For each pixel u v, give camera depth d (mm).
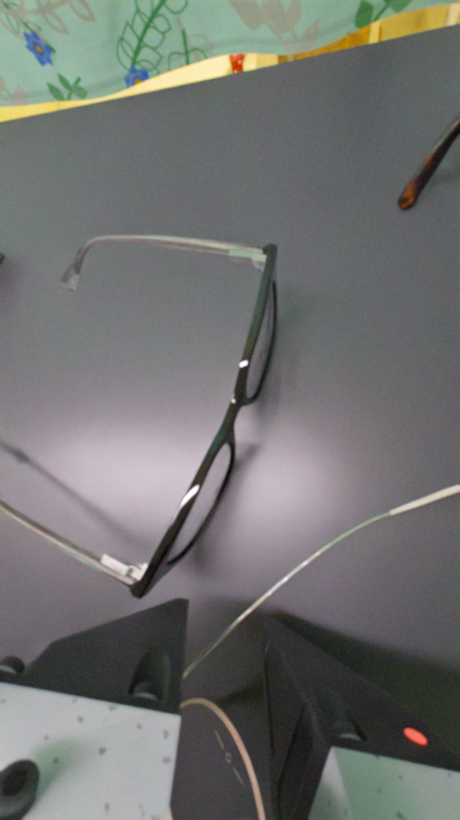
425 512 136
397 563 133
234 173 205
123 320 194
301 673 89
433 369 149
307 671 91
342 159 190
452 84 186
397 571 132
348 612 132
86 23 214
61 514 171
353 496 143
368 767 60
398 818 54
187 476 161
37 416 190
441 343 152
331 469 148
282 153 200
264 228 189
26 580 165
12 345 208
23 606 162
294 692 83
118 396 181
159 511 160
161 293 193
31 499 177
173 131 226
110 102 248
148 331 188
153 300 193
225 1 208
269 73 220
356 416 151
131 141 232
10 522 176
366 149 188
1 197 247
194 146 218
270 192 195
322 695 83
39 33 221
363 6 203
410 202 169
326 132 197
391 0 203
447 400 145
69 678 66
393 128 188
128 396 180
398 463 142
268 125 209
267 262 131
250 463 156
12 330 211
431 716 119
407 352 154
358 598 133
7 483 182
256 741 128
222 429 122
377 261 169
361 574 135
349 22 208
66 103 517
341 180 186
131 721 57
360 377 155
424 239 166
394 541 135
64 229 224
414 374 151
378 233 173
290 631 116
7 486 182
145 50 230
